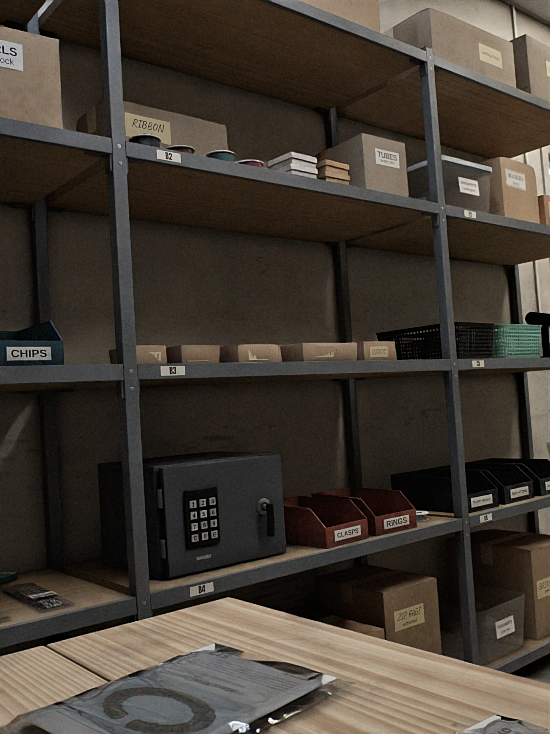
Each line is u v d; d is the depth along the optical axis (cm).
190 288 215.9
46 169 158.9
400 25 241.7
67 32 191.4
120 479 173.2
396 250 271.6
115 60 152.8
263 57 212.7
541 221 273.8
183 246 215.5
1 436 177.7
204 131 194.9
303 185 184.4
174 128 188.6
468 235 253.4
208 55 209.3
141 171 164.5
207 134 195.5
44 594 147.6
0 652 173.4
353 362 190.7
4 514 176.7
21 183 167.1
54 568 179.8
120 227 150.6
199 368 160.3
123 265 150.4
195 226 217.1
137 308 204.2
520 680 34.1
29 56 148.1
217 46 204.4
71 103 196.2
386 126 273.3
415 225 233.6
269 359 181.2
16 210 184.4
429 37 232.3
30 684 37.6
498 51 254.5
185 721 30.8
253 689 33.3
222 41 201.7
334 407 249.1
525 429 317.0
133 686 35.0
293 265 242.3
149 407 204.1
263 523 176.7
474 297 304.9
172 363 156.1
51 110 150.0
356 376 231.5
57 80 151.2
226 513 170.2
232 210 202.1
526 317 274.6
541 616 244.3
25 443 181.3
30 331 157.5
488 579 257.0
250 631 44.4
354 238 250.5
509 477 252.8
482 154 312.4
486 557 257.5
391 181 215.2
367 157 209.8
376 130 274.0
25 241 185.3
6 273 181.6
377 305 266.7
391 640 202.3
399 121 269.1
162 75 215.4
